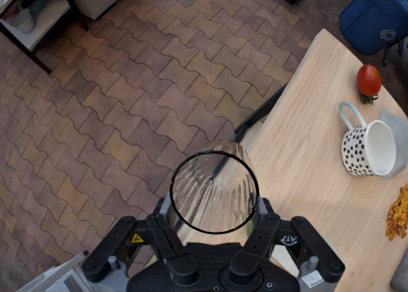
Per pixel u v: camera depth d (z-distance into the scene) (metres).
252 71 1.337
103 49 1.232
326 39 0.388
